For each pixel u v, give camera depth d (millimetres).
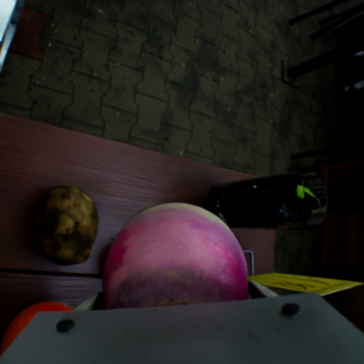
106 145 369
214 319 106
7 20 507
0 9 502
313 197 330
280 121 1899
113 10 1372
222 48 1705
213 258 153
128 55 1390
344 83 2397
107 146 370
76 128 1235
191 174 429
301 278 391
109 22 1356
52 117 1188
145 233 163
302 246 1894
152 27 1474
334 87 2303
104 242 356
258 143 1771
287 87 1977
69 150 345
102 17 1340
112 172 370
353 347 81
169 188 409
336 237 1940
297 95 2026
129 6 1418
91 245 310
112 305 158
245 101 1752
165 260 151
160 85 1464
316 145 2081
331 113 2232
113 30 1363
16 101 1122
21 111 1128
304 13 2208
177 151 1476
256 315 107
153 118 1426
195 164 434
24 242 311
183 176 422
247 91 1771
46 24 1205
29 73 1155
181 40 1559
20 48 1143
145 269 150
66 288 328
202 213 177
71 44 1254
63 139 343
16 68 1131
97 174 360
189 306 118
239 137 1697
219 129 1627
